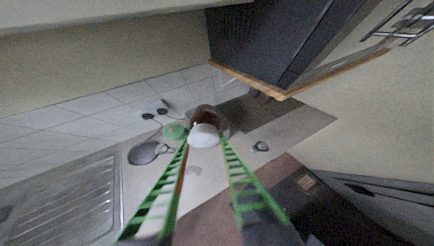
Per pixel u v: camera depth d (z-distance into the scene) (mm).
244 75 291
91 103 340
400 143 452
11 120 282
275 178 1085
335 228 633
